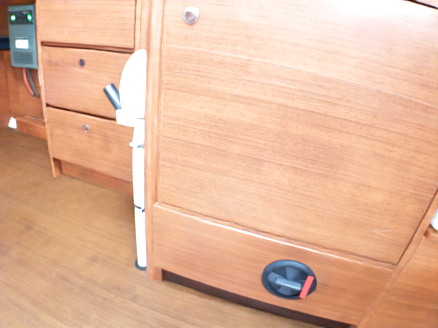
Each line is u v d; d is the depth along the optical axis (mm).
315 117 426
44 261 729
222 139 488
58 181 1067
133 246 833
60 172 1110
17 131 1409
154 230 630
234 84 442
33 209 906
